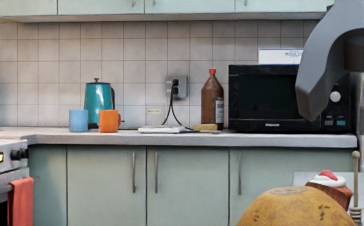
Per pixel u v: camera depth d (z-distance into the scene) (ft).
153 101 12.678
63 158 10.963
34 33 12.915
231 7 11.394
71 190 10.962
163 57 12.633
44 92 12.923
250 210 2.204
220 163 10.664
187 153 10.721
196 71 12.568
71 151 10.944
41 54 12.909
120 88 12.746
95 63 12.789
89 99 11.938
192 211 10.738
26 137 10.486
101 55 12.771
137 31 12.677
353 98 11.542
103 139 10.739
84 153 10.919
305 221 2.098
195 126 11.049
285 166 10.546
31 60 12.936
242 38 12.451
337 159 10.448
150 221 10.822
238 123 10.952
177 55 12.601
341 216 2.154
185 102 12.608
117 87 12.752
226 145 10.512
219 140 10.522
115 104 12.766
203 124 11.239
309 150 10.495
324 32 2.463
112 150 10.863
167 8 11.523
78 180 10.943
